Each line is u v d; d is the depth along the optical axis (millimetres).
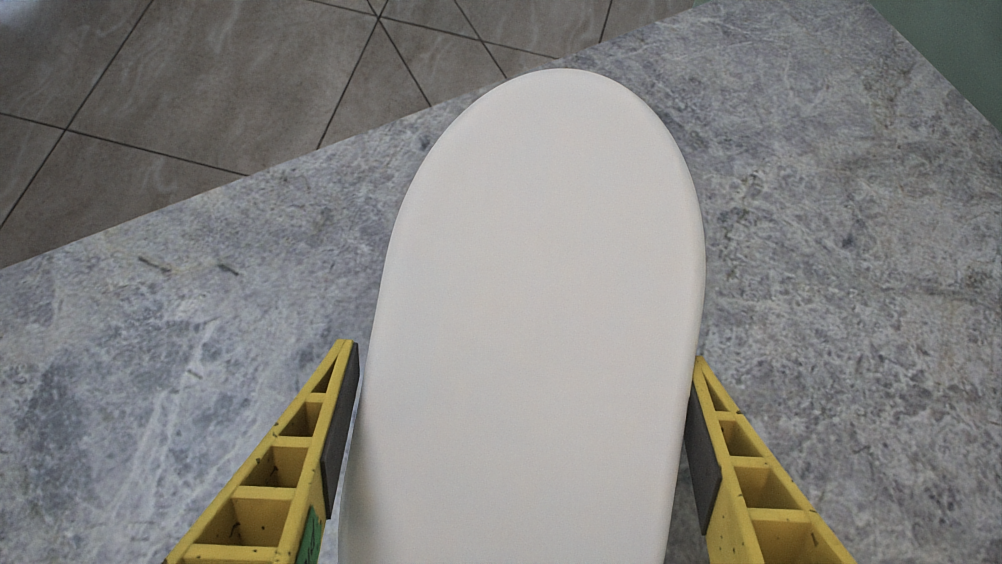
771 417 304
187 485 279
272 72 1485
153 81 1459
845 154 365
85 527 271
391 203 338
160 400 293
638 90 375
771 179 356
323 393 186
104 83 1451
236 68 1485
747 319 322
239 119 1431
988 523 290
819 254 339
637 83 377
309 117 1442
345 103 1461
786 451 298
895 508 290
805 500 165
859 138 370
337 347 201
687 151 360
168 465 282
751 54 390
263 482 171
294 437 173
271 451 171
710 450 177
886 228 347
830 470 295
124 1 1546
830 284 332
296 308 313
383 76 1496
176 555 145
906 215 351
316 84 1478
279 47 1514
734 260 335
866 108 378
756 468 173
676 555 278
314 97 1464
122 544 269
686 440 198
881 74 389
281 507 160
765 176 356
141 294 312
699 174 355
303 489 160
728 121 370
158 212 330
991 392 314
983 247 345
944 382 315
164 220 328
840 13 407
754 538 155
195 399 294
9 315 305
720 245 338
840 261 338
